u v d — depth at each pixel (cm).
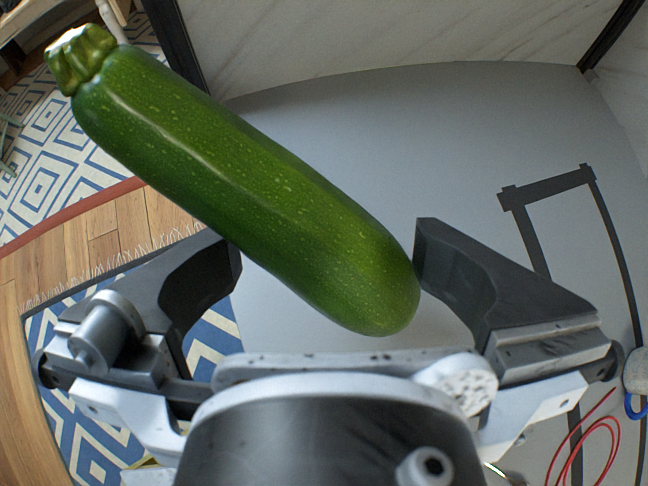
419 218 14.1
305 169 11.8
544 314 7.4
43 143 122.2
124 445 87.5
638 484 24.9
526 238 38.7
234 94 43.0
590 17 34.9
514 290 8.6
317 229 11.4
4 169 107.4
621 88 42.4
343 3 32.3
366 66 45.0
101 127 7.6
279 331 34.9
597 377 6.4
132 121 7.8
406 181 40.3
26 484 71.9
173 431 5.7
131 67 7.4
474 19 37.7
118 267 106.3
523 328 7.1
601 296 36.6
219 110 9.9
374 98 44.0
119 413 5.6
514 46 44.7
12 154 121.0
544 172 41.9
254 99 43.4
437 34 40.4
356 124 42.5
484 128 43.4
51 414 87.1
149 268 10.3
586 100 48.0
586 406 31.9
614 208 40.9
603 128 46.2
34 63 145.0
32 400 88.0
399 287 13.8
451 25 38.7
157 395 6.4
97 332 5.7
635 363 29.9
